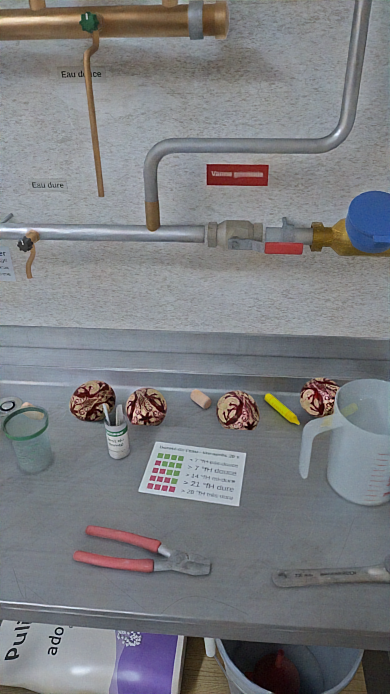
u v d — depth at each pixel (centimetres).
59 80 78.0
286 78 75.4
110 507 71.2
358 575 60.8
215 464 77.6
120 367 99.9
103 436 83.4
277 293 95.7
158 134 81.5
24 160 85.7
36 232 81.4
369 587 60.5
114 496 72.9
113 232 81.3
